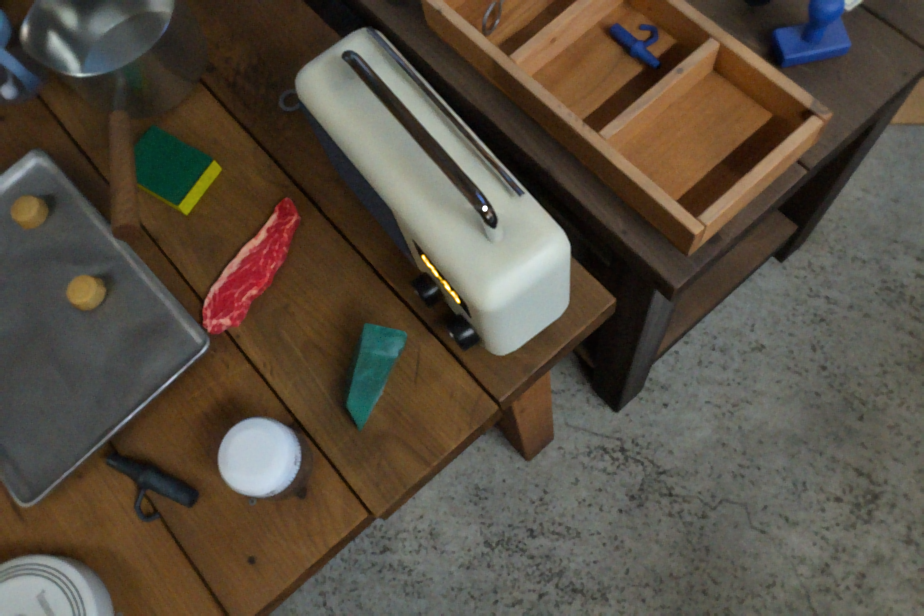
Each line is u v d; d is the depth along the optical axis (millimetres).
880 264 1413
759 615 1250
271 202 746
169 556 646
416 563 1343
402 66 583
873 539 1266
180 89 778
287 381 684
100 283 728
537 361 662
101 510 667
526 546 1330
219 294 710
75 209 767
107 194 773
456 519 1359
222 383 691
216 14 831
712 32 723
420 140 528
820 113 682
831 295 1406
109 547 655
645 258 712
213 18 830
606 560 1306
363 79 552
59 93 823
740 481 1321
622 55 775
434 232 544
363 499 642
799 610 1245
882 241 1427
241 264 717
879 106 732
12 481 675
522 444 1202
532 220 536
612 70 771
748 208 715
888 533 1266
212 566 639
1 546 668
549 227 535
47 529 667
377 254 714
